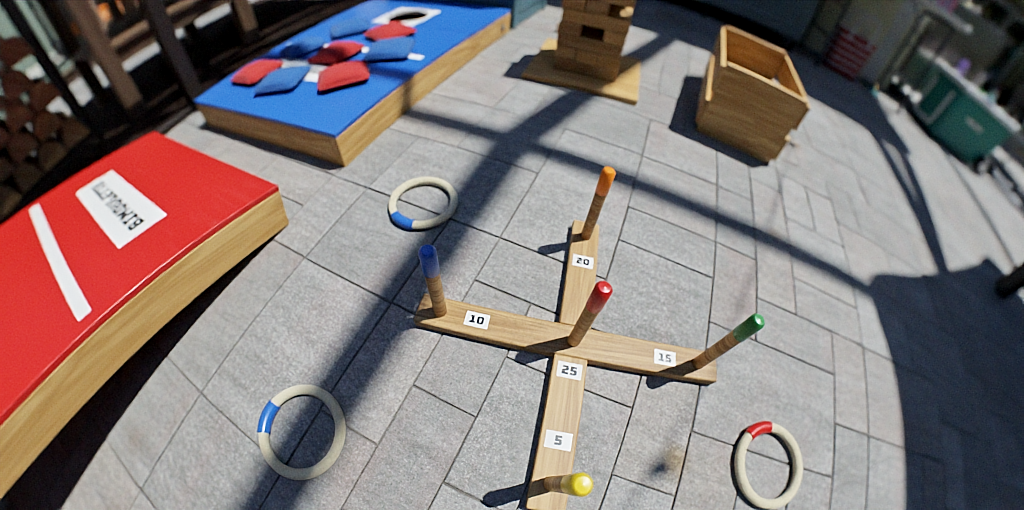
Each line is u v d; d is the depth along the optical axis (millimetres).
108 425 354
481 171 701
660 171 737
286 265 554
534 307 532
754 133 766
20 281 285
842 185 800
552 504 361
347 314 509
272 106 694
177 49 699
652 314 532
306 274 546
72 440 322
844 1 1429
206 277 461
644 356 472
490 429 428
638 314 532
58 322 270
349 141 675
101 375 307
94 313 298
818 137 951
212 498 335
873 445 388
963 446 350
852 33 1322
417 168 700
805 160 846
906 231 716
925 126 1443
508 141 763
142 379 409
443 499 374
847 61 1461
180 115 818
